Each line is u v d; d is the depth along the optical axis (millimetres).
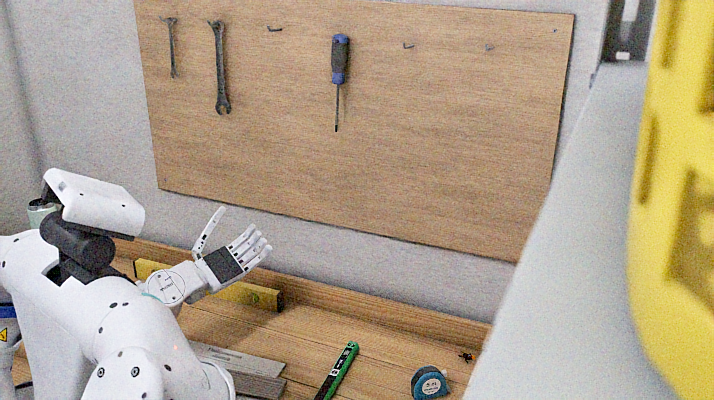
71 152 1831
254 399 1328
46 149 1869
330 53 1366
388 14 1282
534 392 172
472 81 1265
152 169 1728
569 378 178
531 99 1232
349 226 1519
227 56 1474
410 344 1508
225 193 1636
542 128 1245
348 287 1610
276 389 1340
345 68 1338
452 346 1502
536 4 1177
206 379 723
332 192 1501
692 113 149
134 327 724
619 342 192
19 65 1781
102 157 1788
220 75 1468
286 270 1672
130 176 1772
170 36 1486
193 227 1749
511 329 198
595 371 180
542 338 194
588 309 208
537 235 254
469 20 1222
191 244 1777
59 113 1790
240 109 1517
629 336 195
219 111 1503
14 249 886
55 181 792
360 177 1455
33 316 838
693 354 156
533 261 236
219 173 1618
